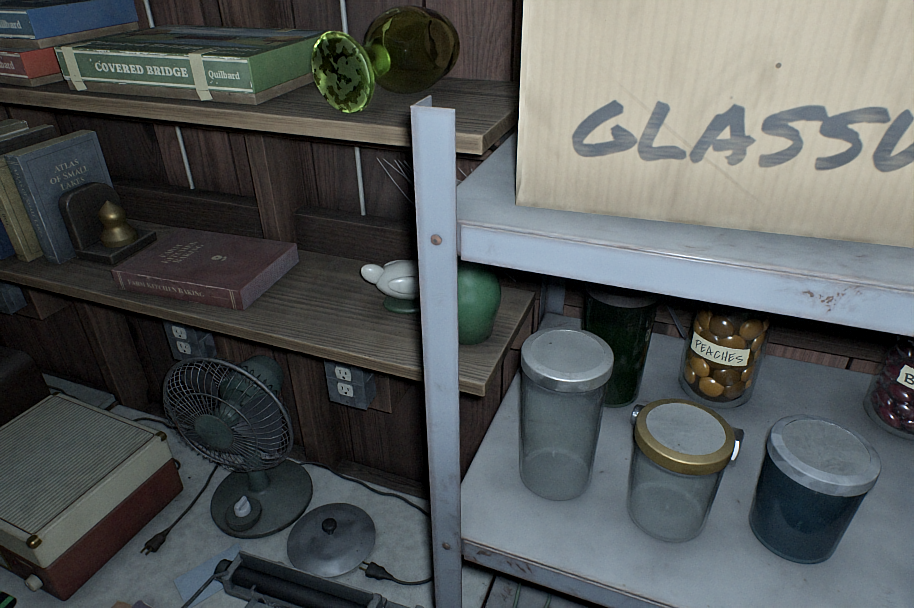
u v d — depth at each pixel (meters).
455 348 0.500
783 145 0.389
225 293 0.939
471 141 0.630
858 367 0.945
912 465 0.700
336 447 1.501
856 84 0.361
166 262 1.012
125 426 1.265
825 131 0.378
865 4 0.341
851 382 0.826
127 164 1.321
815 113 0.375
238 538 1.234
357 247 1.137
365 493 1.327
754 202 0.412
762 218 0.416
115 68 0.782
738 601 0.564
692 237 0.415
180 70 0.751
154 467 1.240
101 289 1.012
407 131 0.651
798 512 0.647
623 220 0.440
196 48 0.767
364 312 0.939
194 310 0.951
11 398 1.441
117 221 1.088
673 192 0.426
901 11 0.338
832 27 0.351
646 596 0.570
